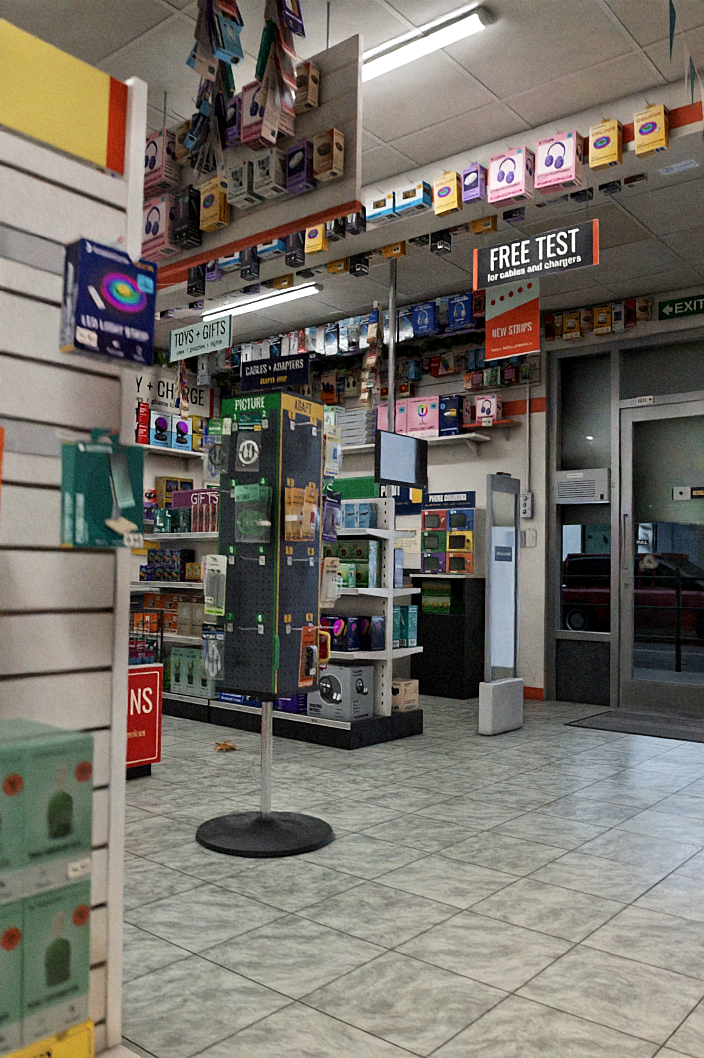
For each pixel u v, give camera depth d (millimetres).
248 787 3609
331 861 2696
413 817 3204
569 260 3701
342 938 2120
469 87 3411
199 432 7699
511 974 1936
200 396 7984
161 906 2300
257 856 2717
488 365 6561
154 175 3319
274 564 2826
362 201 4334
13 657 1310
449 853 2792
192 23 3020
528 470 6423
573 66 3247
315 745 4518
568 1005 1794
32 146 1344
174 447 7468
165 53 3210
